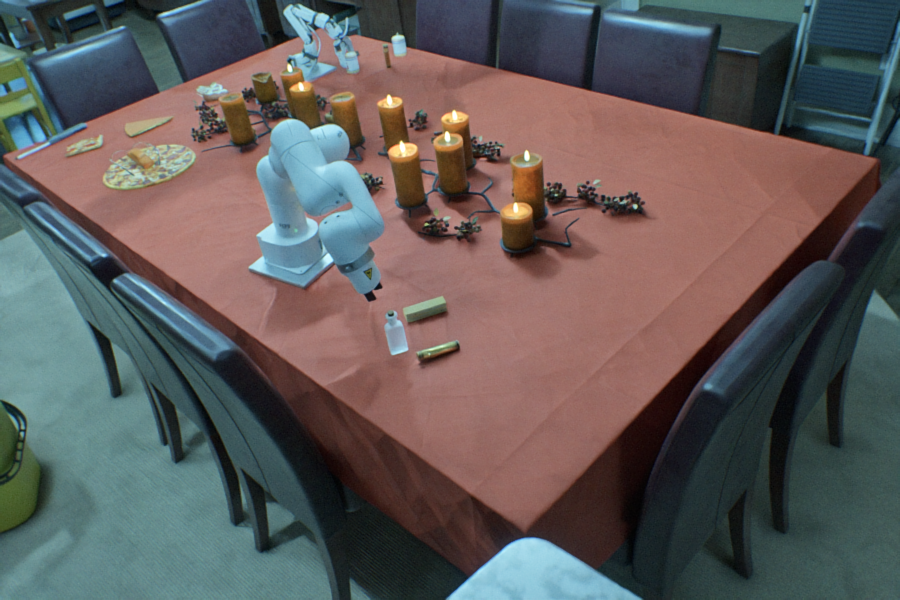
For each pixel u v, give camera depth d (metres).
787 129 3.615
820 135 3.616
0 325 3.120
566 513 1.260
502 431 1.348
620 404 1.365
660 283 1.635
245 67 3.081
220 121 2.549
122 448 2.470
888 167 3.316
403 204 1.954
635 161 2.080
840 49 3.416
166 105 2.839
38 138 4.740
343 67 2.858
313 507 1.589
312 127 2.413
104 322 2.261
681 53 2.297
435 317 1.631
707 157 2.051
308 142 1.421
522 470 1.272
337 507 1.649
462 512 1.310
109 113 2.953
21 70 4.280
